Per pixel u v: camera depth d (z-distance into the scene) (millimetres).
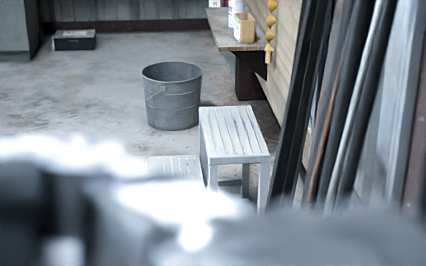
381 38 1162
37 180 378
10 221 368
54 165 400
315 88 1793
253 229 243
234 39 2525
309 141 1994
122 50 4393
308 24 1598
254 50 2518
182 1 4754
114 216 329
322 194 1415
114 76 3930
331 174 1388
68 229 405
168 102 3143
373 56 1180
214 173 2122
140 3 4727
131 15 4772
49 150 397
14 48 4092
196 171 2426
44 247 409
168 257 292
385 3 1141
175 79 3396
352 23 1265
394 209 269
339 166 1326
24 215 375
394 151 1224
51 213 405
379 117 2010
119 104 3531
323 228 251
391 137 1866
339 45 1426
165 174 384
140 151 3017
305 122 1670
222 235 246
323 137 1442
